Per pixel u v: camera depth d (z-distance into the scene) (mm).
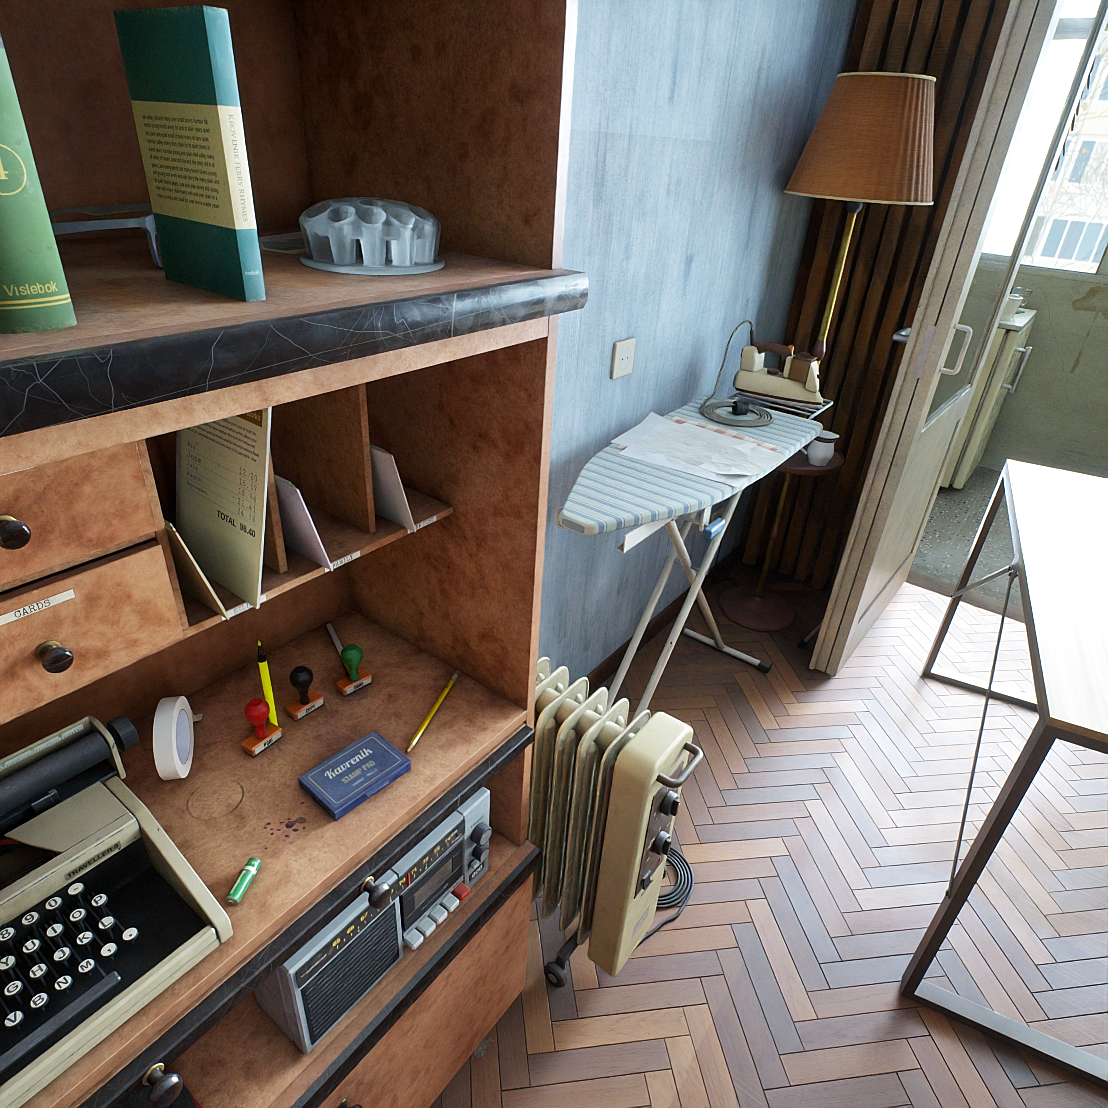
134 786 869
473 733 980
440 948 1021
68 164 692
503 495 893
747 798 1877
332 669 1077
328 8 777
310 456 894
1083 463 3791
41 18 640
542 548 905
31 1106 586
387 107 779
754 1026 1389
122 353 404
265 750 931
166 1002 661
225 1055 888
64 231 558
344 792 860
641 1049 1342
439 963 1007
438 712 1011
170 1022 669
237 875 776
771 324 2377
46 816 713
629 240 1544
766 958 1508
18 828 699
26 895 649
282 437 916
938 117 2065
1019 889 1689
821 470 2208
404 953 1011
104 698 912
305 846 812
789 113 1947
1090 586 1431
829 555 2654
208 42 444
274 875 778
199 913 709
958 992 1470
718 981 1461
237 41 773
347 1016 936
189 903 719
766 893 1640
